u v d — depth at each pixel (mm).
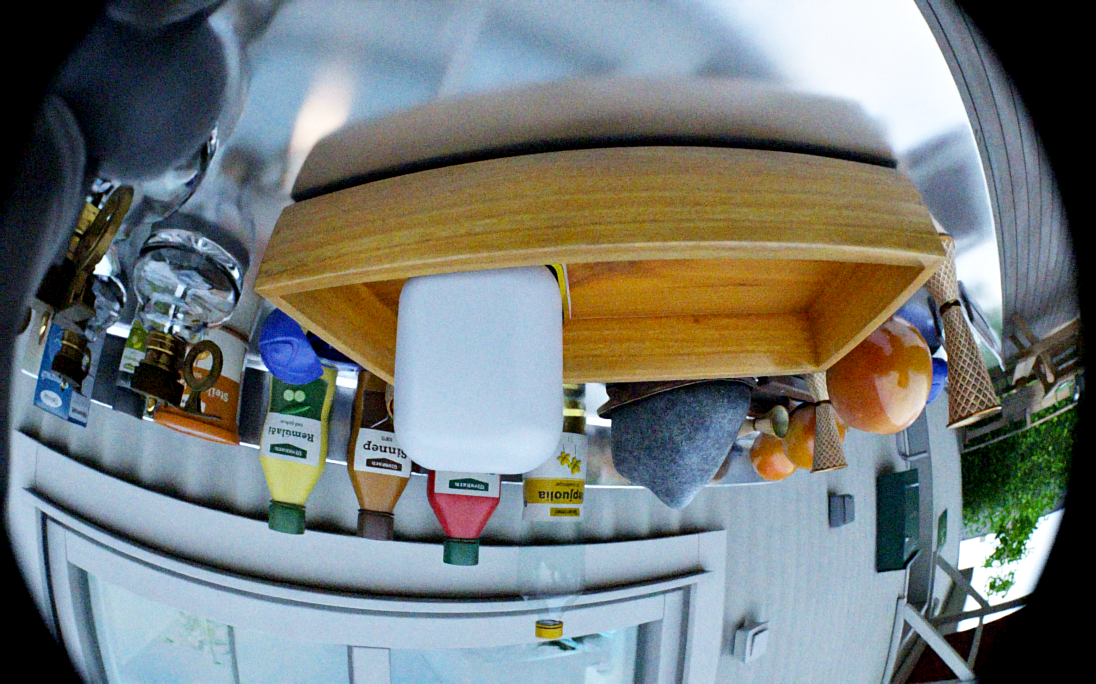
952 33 360
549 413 155
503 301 155
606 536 620
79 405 237
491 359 152
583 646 2355
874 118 107
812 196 126
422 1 92
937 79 72
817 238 119
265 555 385
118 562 286
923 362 203
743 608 701
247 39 90
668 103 129
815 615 837
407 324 161
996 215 898
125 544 272
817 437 355
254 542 384
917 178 126
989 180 761
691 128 139
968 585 1240
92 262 65
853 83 96
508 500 579
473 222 146
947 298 157
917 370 203
